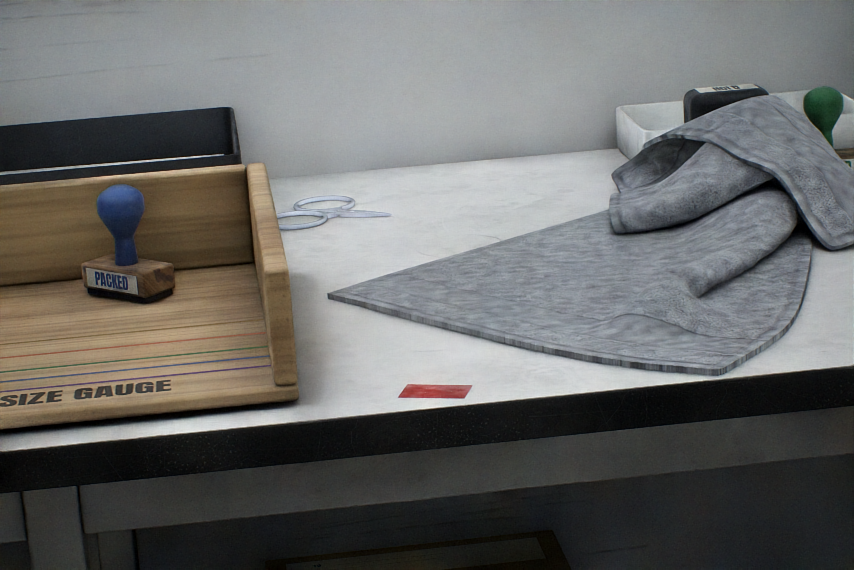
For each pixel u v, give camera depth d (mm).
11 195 1415
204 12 1745
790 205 1462
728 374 1191
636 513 1919
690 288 1318
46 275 1433
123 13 1737
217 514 1202
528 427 1175
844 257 1420
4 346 1291
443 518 1896
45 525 1185
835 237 1439
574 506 1909
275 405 1189
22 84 1742
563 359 1238
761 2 1804
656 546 1931
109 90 1753
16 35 1731
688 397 1183
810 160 1479
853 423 1237
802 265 1389
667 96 1816
